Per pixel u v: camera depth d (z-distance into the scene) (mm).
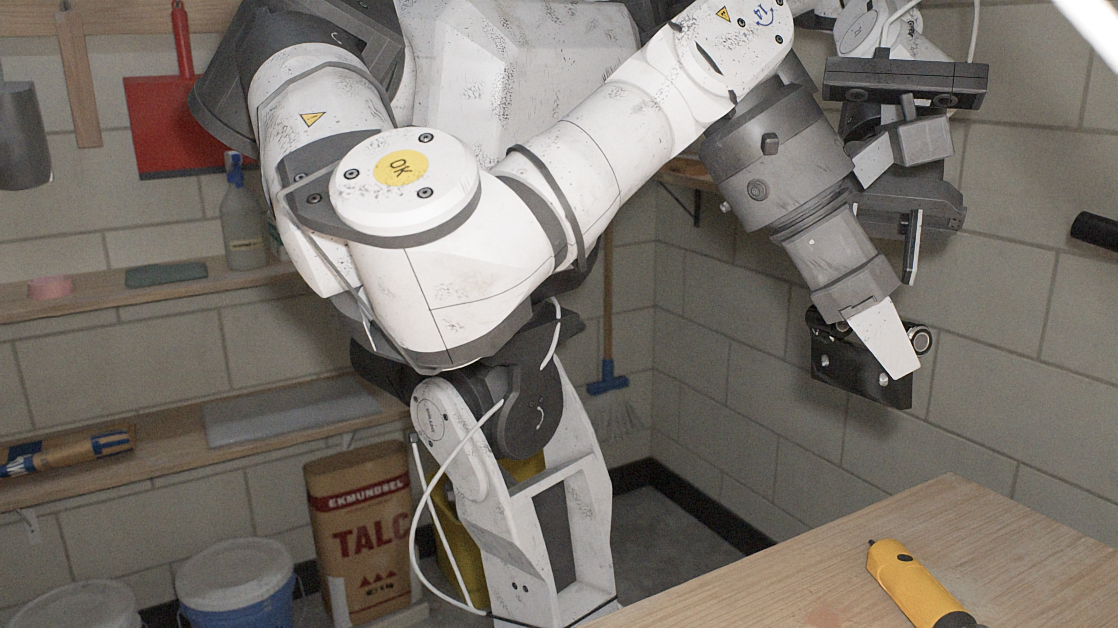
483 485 823
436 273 414
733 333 2082
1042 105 1292
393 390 951
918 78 621
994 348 1447
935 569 747
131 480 1476
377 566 1911
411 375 917
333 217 403
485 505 841
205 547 1882
